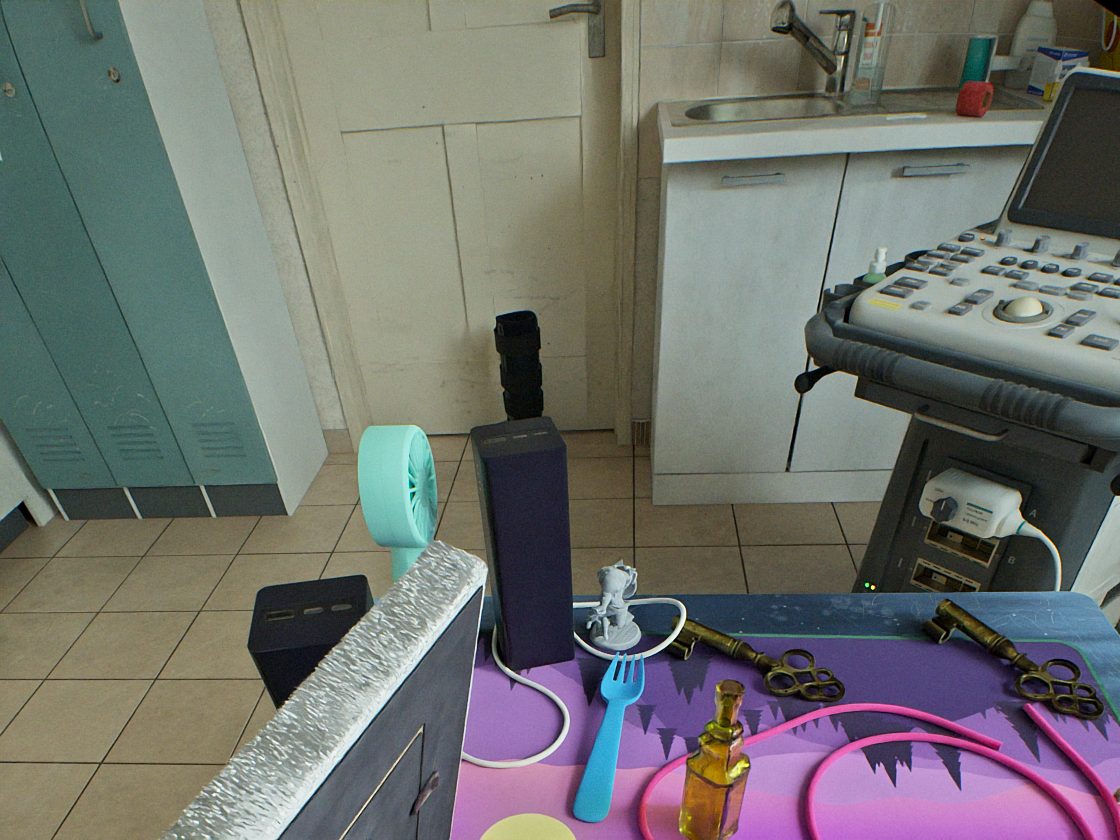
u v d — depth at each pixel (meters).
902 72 1.821
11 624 2.044
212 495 2.328
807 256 1.767
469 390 2.563
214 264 1.890
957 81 1.825
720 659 0.548
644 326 2.287
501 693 0.537
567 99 1.988
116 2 1.487
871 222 1.707
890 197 1.671
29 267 1.869
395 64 1.958
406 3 1.878
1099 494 1.068
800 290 1.820
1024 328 0.917
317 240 2.184
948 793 0.452
